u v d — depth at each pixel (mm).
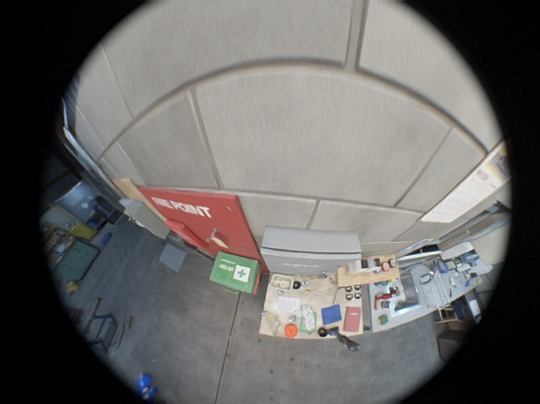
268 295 733
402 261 642
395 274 372
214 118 134
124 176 296
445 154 70
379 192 181
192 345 668
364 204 219
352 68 62
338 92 87
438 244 460
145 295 978
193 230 512
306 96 101
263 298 1326
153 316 785
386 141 110
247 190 250
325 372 474
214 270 583
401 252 442
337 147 144
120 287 868
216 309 1139
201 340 754
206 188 267
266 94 106
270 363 629
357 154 142
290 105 114
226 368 529
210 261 1700
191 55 58
